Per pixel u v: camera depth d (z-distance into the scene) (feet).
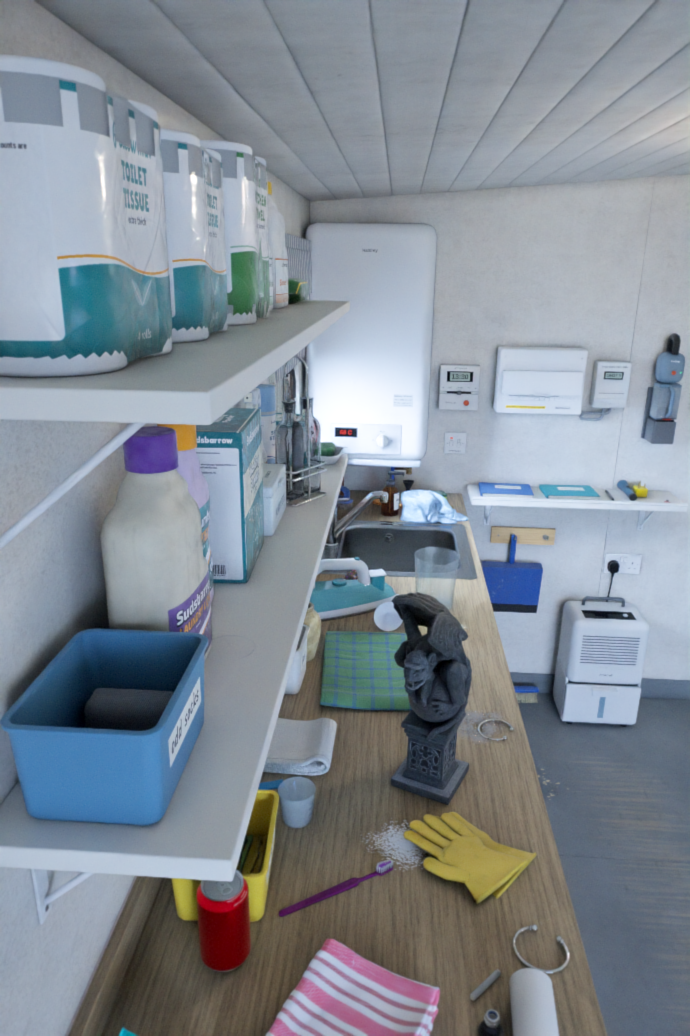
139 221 1.935
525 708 10.407
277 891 3.563
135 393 1.576
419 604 4.097
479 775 4.400
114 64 2.823
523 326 9.169
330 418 8.774
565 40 2.938
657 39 3.013
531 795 4.239
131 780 2.020
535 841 3.898
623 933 6.894
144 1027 2.919
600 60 3.285
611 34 2.896
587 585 10.226
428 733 4.109
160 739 2.012
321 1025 2.896
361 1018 2.929
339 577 7.176
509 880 3.626
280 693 2.772
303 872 3.677
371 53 2.946
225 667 2.921
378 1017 2.934
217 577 3.680
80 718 2.464
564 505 9.166
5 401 1.600
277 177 6.551
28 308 1.656
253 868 3.665
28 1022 2.393
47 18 2.288
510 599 10.151
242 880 3.112
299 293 5.098
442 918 3.428
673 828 8.204
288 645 3.098
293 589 3.635
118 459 3.004
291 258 6.579
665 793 8.753
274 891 3.563
